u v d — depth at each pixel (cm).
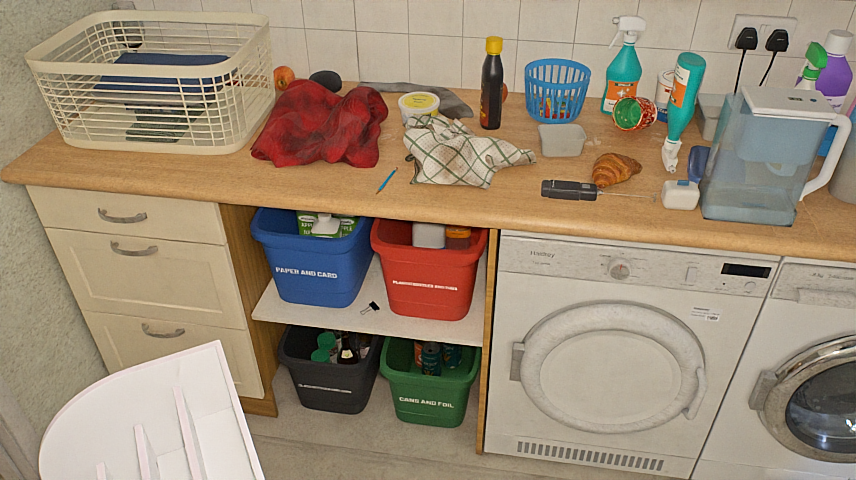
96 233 162.7
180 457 102.7
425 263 161.1
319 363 189.7
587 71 167.1
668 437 176.3
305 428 202.9
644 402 164.2
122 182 147.1
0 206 152.7
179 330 178.4
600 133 164.2
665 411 164.0
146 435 98.8
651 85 176.4
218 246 158.3
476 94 182.9
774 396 154.7
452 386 185.1
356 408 203.8
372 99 165.5
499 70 156.2
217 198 144.3
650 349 153.0
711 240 130.0
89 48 177.9
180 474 100.2
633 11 165.5
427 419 200.3
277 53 188.9
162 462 101.9
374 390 214.9
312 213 181.6
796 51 164.6
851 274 135.2
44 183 150.3
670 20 165.3
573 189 138.4
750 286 140.8
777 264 136.9
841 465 171.8
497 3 170.0
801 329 146.6
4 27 148.2
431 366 209.8
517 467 191.6
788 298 141.6
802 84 138.4
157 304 175.3
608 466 188.5
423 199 140.2
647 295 148.0
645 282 145.4
